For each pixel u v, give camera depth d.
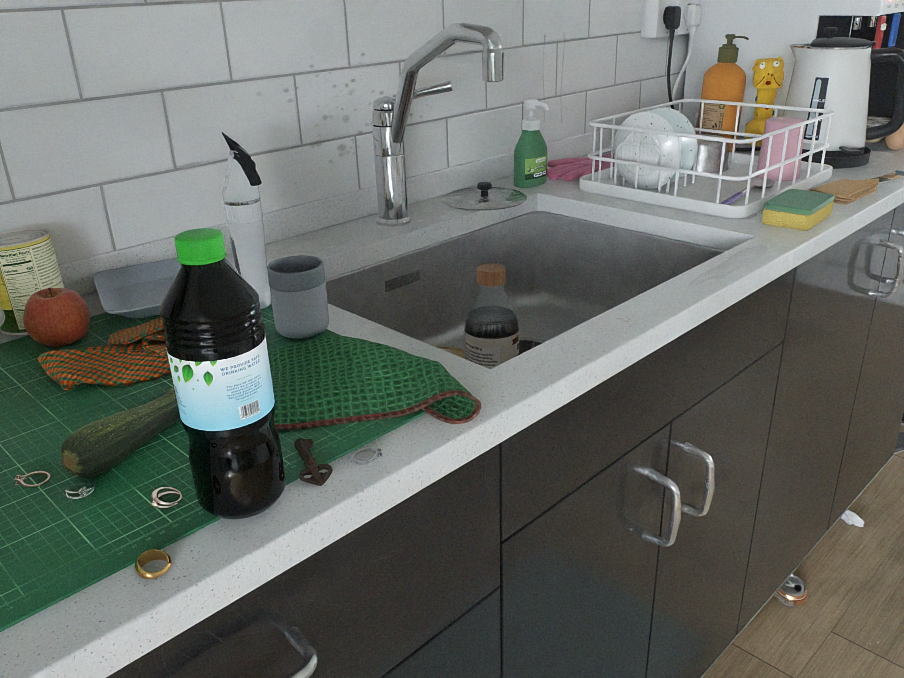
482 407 0.698
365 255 1.139
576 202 1.326
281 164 1.142
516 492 0.777
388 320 1.204
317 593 0.614
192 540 0.543
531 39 1.442
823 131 1.456
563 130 1.582
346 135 1.209
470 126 1.393
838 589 1.687
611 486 0.918
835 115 1.442
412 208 1.312
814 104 1.451
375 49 1.202
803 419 1.362
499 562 0.791
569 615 0.935
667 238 1.223
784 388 1.248
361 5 1.163
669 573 1.122
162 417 0.655
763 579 1.460
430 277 1.245
